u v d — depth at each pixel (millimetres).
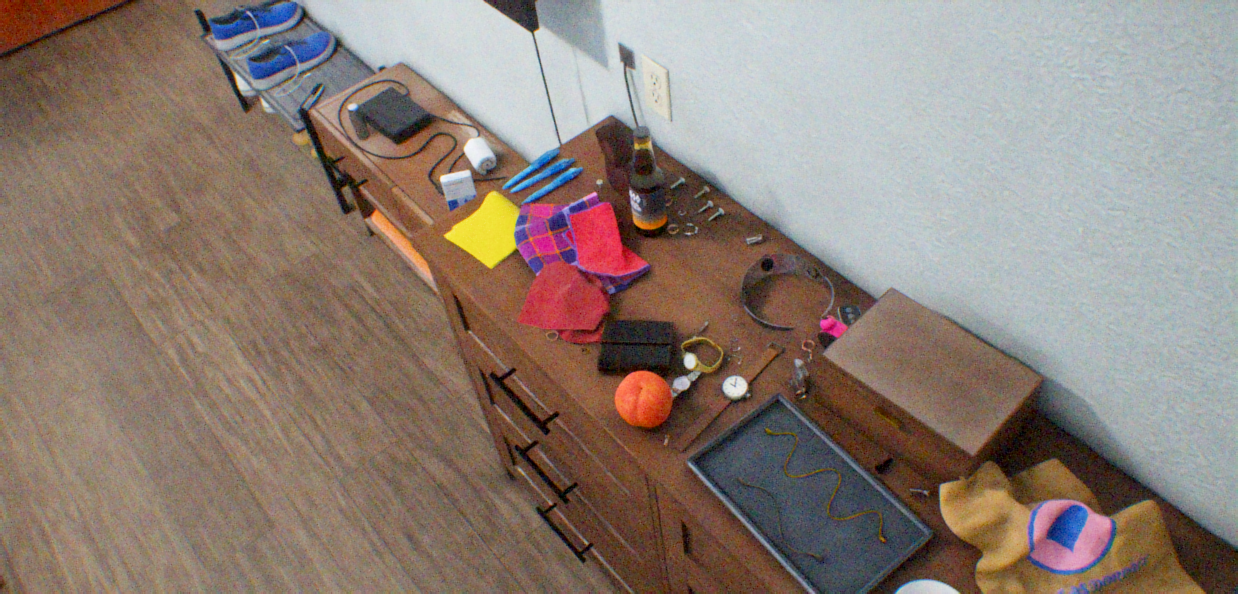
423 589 2224
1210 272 1050
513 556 2258
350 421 2548
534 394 1750
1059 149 1117
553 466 1950
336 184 2976
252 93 3305
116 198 3217
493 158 2355
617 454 1513
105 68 3723
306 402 2601
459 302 1808
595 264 1644
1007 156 1184
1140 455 1293
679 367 1508
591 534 2036
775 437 1405
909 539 1286
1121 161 1060
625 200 1761
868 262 1532
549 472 1982
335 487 2421
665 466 1396
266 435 2542
